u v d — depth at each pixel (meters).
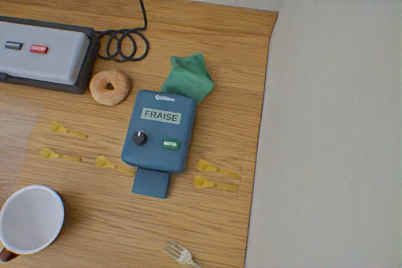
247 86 0.586
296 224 0.258
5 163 0.546
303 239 0.234
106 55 0.618
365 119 0.167
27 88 0.597
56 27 0.569
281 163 0.348
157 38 0.629
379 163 0.146
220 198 0.515
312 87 0.276
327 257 0.187
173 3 0.574
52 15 0.657
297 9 0.400
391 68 0.149
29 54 0.526
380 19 0.169
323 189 0.211
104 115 0.573
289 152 0.321
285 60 0.425
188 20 0.616
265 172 0.437
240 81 0.590
